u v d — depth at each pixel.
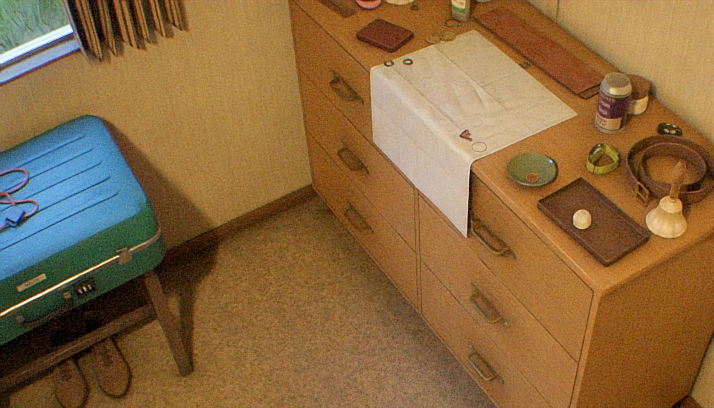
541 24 2.124
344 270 2.740
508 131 1.863
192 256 2.764
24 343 2.534
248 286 2.692
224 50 2.329
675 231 1.681
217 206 2.706
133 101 2.258
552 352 1.912
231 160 2.615
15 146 2.054
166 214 2.598
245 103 2.501
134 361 2.507
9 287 1.800
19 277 1.806
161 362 2.508
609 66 2.023
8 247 1.831
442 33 2.084
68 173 1.976
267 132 2.628
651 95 1.977
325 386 2.474
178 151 2.468
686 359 2.172
